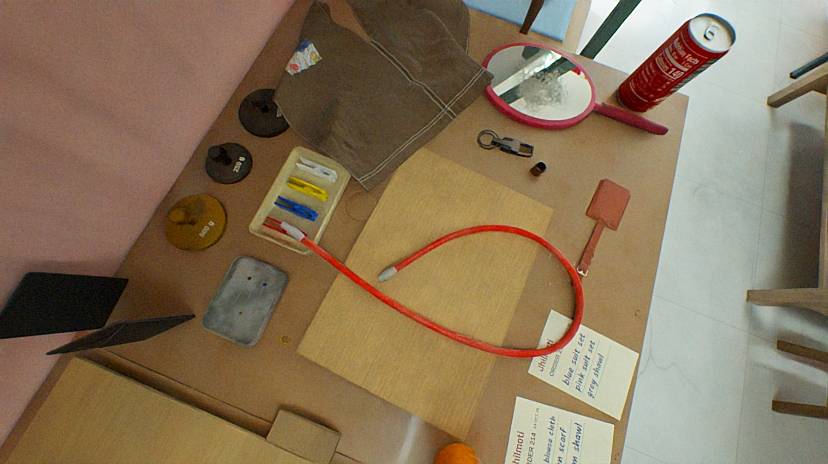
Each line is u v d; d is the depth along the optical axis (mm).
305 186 371
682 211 1245
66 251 297
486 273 373
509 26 767
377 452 324
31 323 268
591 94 436
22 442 296
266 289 355
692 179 1284
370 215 383
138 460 298
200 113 383
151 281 353
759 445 1045
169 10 302
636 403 1055
